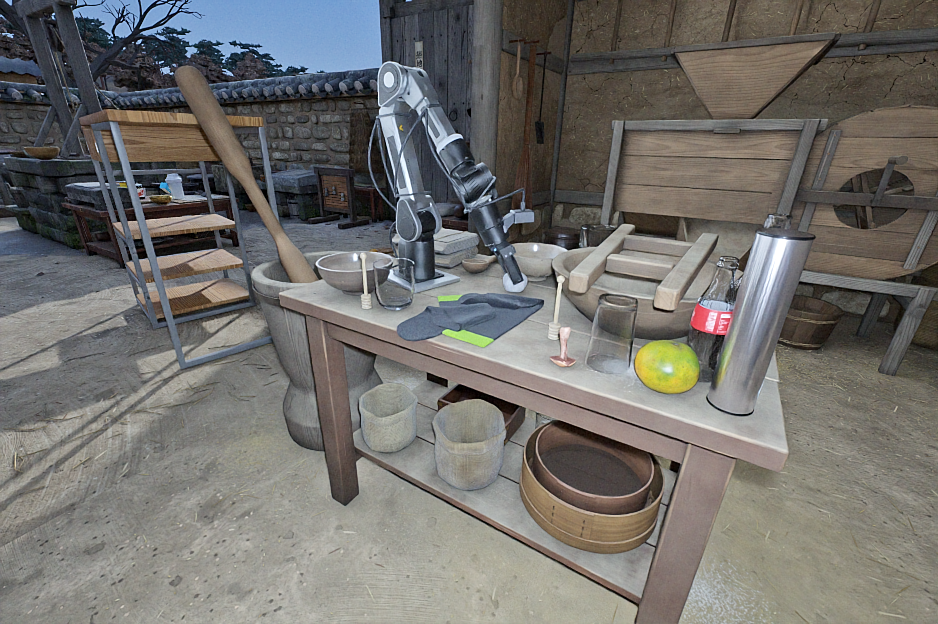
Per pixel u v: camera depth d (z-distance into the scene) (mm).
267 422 1412
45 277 2809
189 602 861
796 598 891
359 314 778
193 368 1735
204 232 3515
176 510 1072
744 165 1854
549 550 815
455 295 874
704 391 553
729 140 1854
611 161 2097
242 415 1447
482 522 1055
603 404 548
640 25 2509
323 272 824
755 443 462
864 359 1915
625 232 858
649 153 2039
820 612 864
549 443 1013
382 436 1027
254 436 1344
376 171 4820
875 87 2076
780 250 426
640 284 864
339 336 881
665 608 637
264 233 4243
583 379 576
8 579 899
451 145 791
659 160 2026
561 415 639
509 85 2250
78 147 3915
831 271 1811
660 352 529
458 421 1042
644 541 828
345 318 785
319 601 867
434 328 717
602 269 664
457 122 4159
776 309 447
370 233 4335
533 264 926
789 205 1776
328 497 1120
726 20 2223
